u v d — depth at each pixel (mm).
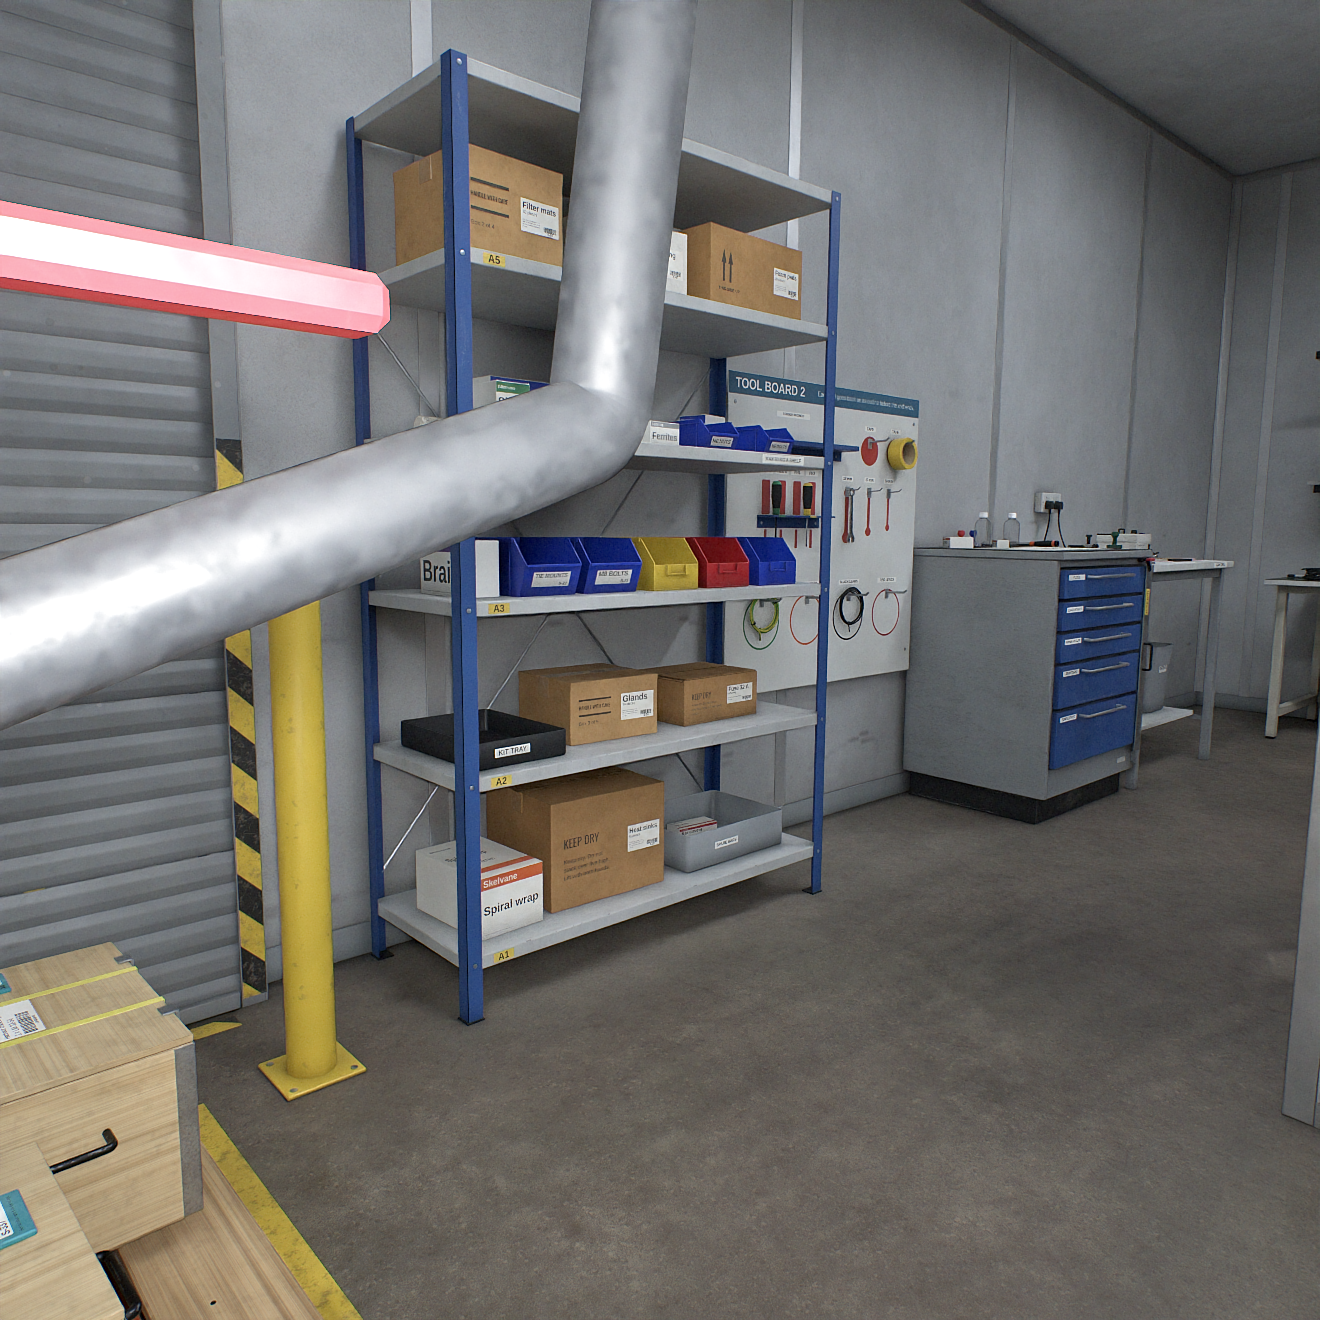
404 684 2381
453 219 1838
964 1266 1386
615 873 2381
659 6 239
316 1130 1684
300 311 195
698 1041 1985
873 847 3197
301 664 1734
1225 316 5595
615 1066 1891
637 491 2812
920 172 3555
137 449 1901
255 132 2029
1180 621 5610
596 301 241
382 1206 1498
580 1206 1501
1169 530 5377
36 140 1754
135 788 1939
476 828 2006
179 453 1953
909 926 2566
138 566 175
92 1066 1123
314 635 1749
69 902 1873
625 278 241
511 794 2375
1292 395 5385
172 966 2014
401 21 2212
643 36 238
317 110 2108
